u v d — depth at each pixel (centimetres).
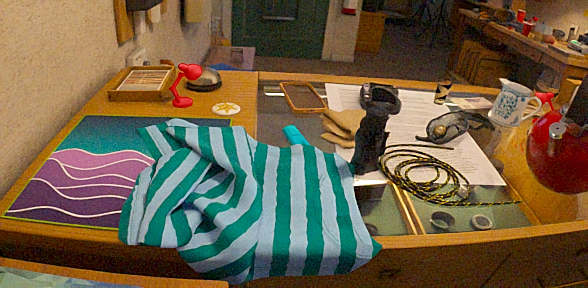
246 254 40.2
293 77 92.6
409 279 49.6
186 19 156.9
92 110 68.9
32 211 41.7
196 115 70.2
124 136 60.8
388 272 47.2
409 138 68.8
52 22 57.2
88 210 43.7
